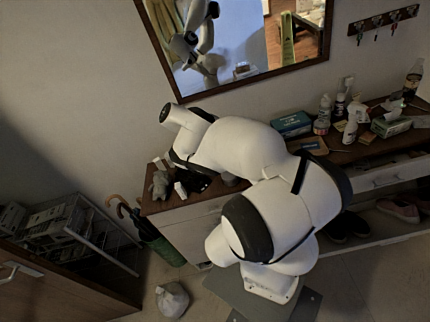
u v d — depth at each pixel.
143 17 0.825
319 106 1.220
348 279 1.452
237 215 0.304
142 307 1.661
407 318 1.250
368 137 1.003
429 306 1.258
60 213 1.313
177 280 1.732
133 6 0.812
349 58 1.051
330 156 1.023
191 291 1.650
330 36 0.954
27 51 0.867
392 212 1.154
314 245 0.379
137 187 1.487
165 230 1.221
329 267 1.527
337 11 0.906
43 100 1.008
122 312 1.583
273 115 1.225
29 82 0.947
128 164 1.338
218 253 0.585
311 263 0.374
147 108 1.102
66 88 0.985
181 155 0.612
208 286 0.889
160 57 0.929
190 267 1.776
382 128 0.990
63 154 1.228
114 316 1.608
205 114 0.634
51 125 1.099
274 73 1.040
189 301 1.607
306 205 0.307
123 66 0.952
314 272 1.530
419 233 0.980
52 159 1.242
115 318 1.641
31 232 1.359
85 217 1.640
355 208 1.303
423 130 0.990
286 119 1.164
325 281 1.477
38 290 1.137
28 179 1.320
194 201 1.055
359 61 1.067
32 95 0.986
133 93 1.040
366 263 1.486
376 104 1.180
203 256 1.506
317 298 1.415
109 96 1.035
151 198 1.131
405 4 0.915
